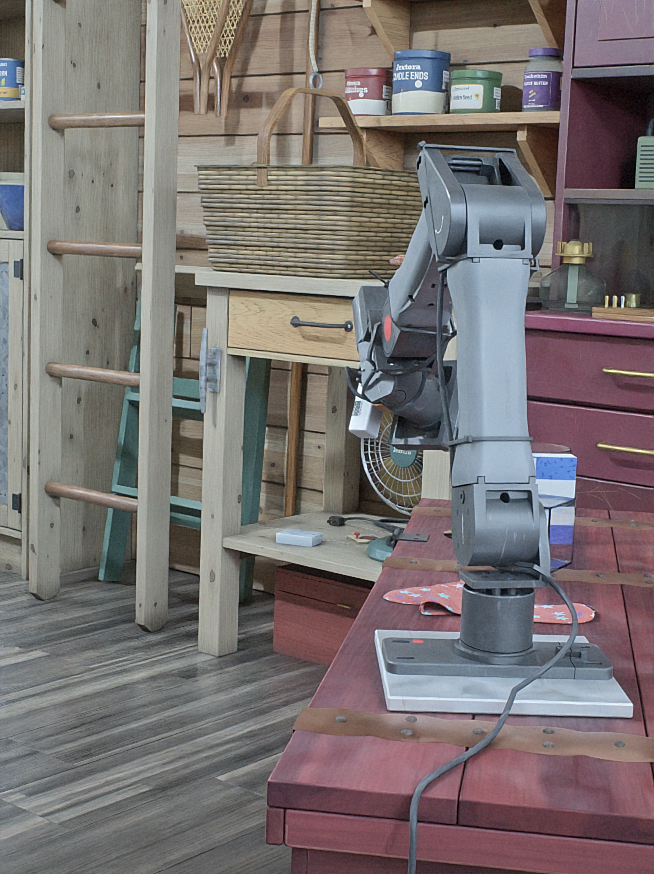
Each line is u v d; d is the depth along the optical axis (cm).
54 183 330.3
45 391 335.5
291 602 303.7
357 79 309.0
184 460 372.1
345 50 327.3
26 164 347.3
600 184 270.2
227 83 343.7
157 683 284.3
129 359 379.0
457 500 123.8
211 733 257.4
